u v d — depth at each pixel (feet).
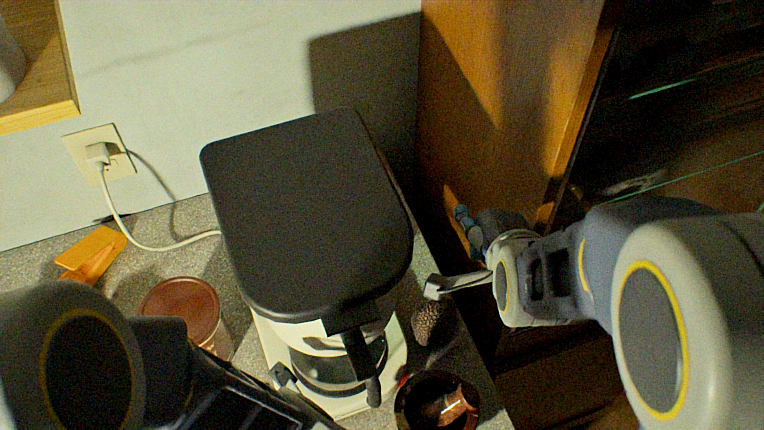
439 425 2.923
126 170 3.529
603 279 1.256
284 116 3.642
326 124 2.714
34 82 2.179
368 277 2.361
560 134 2.406
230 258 2.406
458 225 3.851
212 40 3.102
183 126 3.450
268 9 3.075
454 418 2.907
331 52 3.404
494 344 3.888
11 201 3.446
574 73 2.195
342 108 2.757
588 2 2.003
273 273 2.369
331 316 2.325
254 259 2.397
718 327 0.834
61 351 1.066
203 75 3.241
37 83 2.177
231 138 2.677
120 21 2.868
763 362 0.831
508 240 2.233
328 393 3.142
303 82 3.497
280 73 3.396
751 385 0.834
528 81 2.514
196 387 1.483
